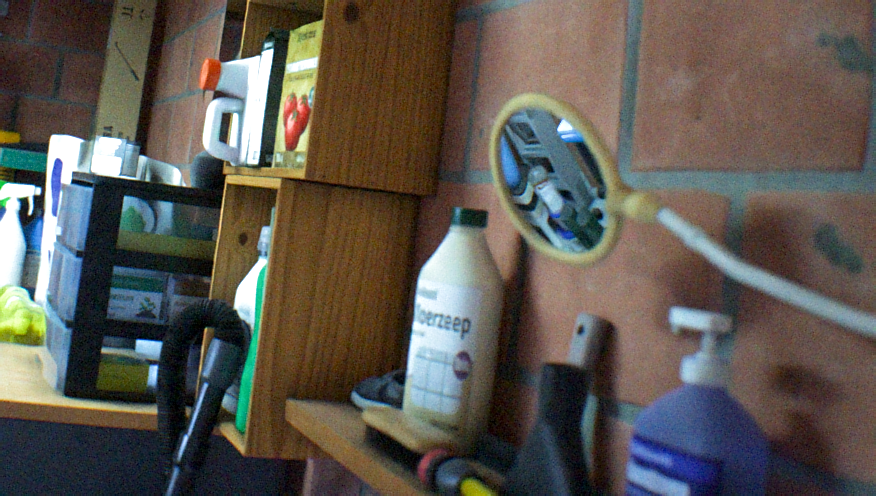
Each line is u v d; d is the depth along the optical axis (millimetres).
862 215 620
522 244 1021
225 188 1450
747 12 768
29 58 3757
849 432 588
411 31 1242
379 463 889
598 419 837
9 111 3706
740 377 692
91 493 1349
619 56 921
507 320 1014
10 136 3358
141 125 3429
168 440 1290
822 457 604
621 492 785
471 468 780
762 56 743
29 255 2401
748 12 766
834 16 679
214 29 2598
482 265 992
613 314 851
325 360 1191
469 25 1228
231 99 1478
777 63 726
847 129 649
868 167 627
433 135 1231
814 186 669
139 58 3217
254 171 1373
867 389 584
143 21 3238
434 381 976
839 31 672
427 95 1236
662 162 833
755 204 717
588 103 955
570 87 990
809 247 658
